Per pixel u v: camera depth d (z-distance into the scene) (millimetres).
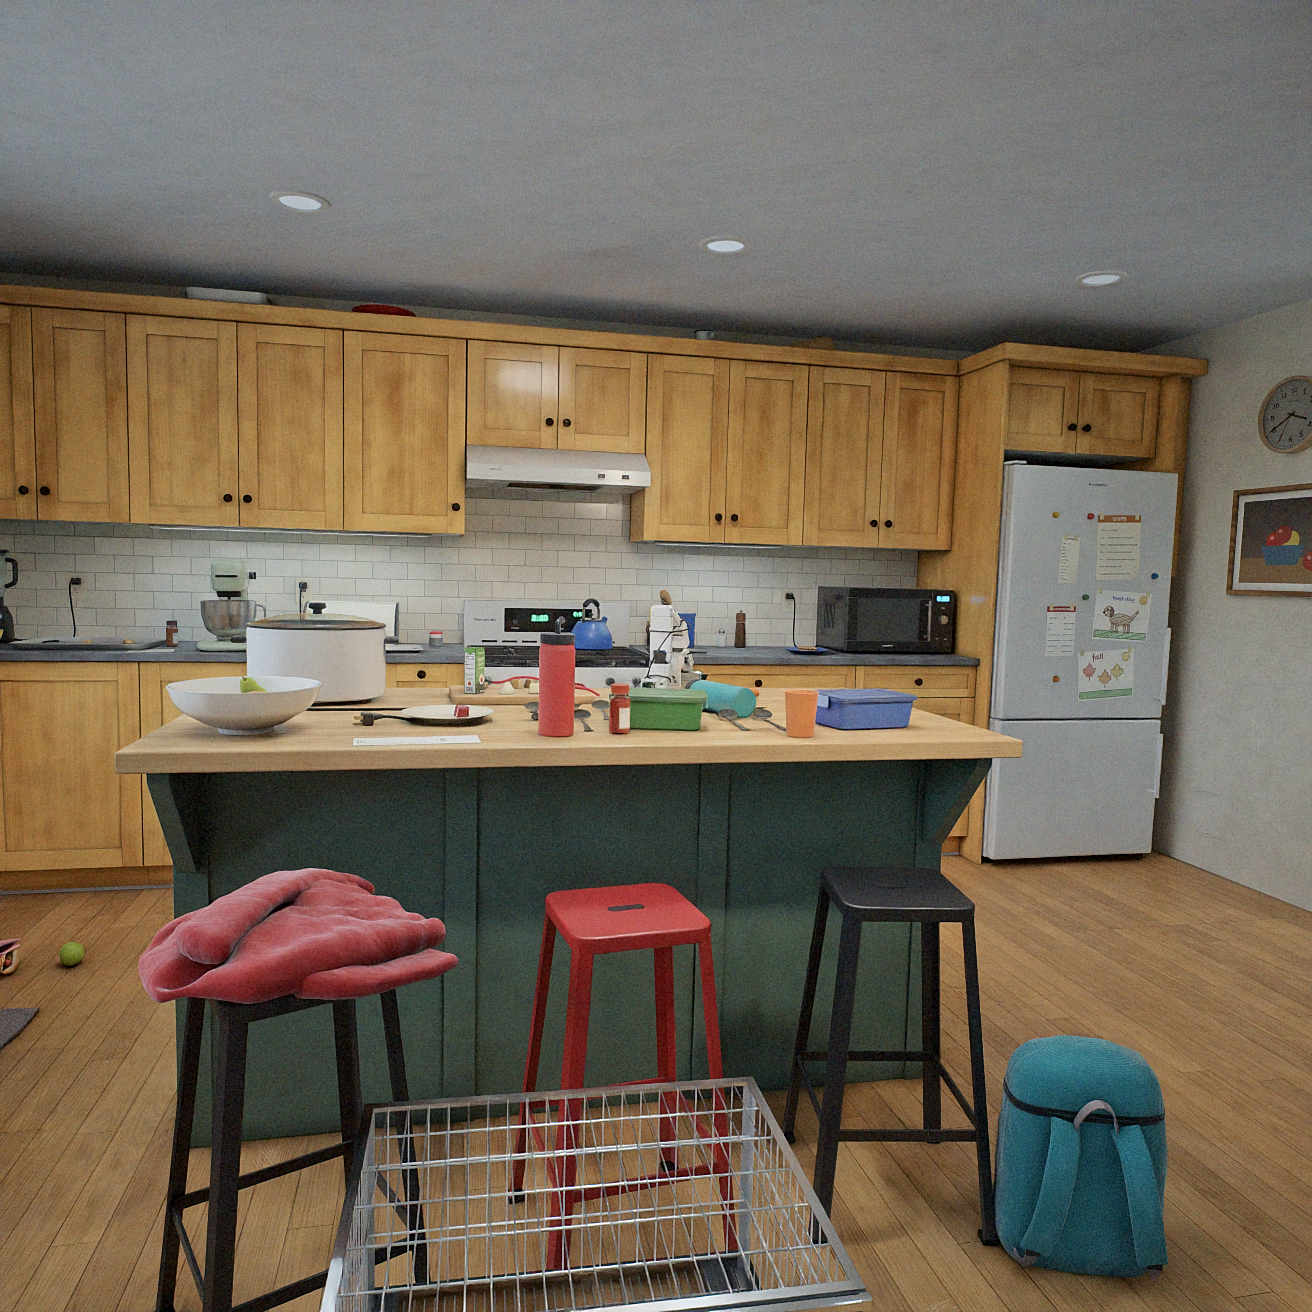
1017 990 2975
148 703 3584
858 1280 1099
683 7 1954
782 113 2391
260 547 4182
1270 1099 2377
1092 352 4160
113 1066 2394
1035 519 4117
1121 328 4308
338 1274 1088
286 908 1489
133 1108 2212
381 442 3949
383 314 3880
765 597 4692
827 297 3947
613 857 2216
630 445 4160
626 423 4155
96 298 3653
